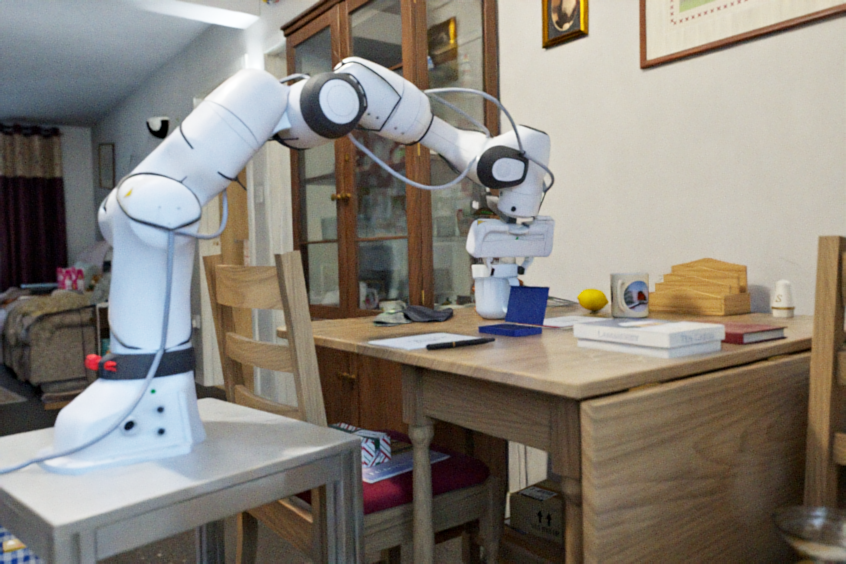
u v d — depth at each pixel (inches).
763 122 59.69
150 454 36.12
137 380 37.08
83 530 28.49
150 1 135.99
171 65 200.04
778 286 55.16
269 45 142.00
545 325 51.89
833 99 55.08
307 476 36.91
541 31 79.71
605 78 73.23
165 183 35.58
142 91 227.58
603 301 63.88
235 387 55.31
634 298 57.01
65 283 212.60
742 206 61.52
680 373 34.84
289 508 49.45
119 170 259.67
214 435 40.75
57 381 172.65
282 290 43.97
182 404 37.87
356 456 39.35
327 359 98.28
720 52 62.63
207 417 45.40
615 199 72.82
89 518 28.63
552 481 75.26
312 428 41.75
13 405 168.48
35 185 283.46
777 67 58.54
